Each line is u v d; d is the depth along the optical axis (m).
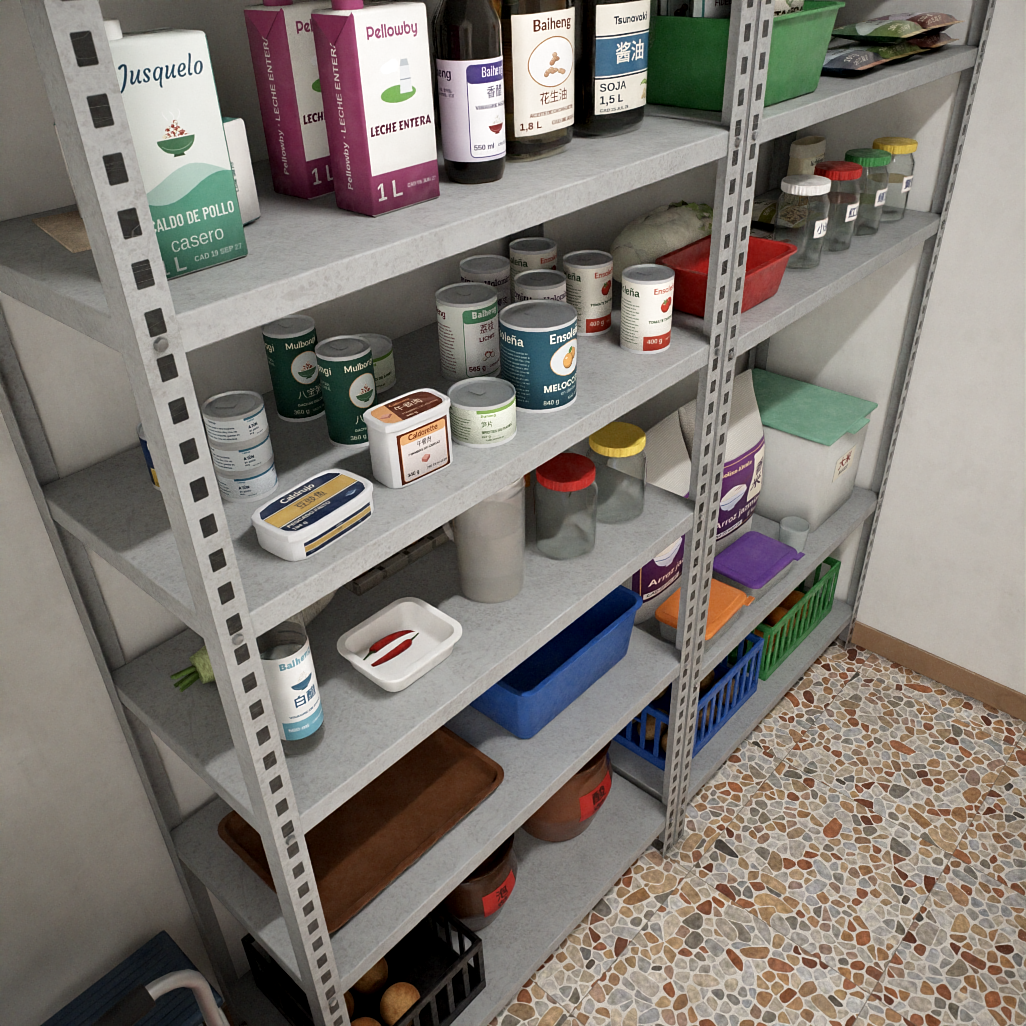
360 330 1.391
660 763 2.067
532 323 1.157
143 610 1.278
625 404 1.249
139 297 0.680
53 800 1.279
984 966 1.806
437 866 1.371
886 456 2.266
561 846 1.917
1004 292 1.936
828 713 2.375
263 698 0.926
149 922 1.502
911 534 2.331
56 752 1.255
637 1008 1.760
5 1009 1.345
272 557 0.952
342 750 1.122
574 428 1.177
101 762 1.317
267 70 0.930
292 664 1.037
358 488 0.993
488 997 1.657
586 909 1.807
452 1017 1.613
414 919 1.317
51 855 1.309
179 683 1.198
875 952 1.837
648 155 1.102
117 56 0.685
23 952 1.333
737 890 1.962
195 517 0.787
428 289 1.466
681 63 1.304
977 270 1.954
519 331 1.145
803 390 2.240
